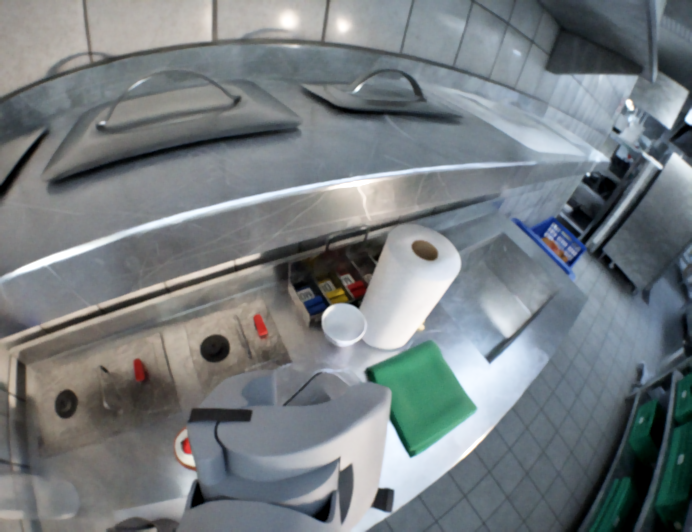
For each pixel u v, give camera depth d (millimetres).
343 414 121
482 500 981
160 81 245
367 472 123
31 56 137
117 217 96
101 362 412
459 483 1048
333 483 94
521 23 402
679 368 929
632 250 2177
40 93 165
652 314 2142
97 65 198
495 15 371
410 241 423
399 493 362
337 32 312
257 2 238
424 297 403
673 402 782
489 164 192
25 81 150
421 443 414
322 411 124
